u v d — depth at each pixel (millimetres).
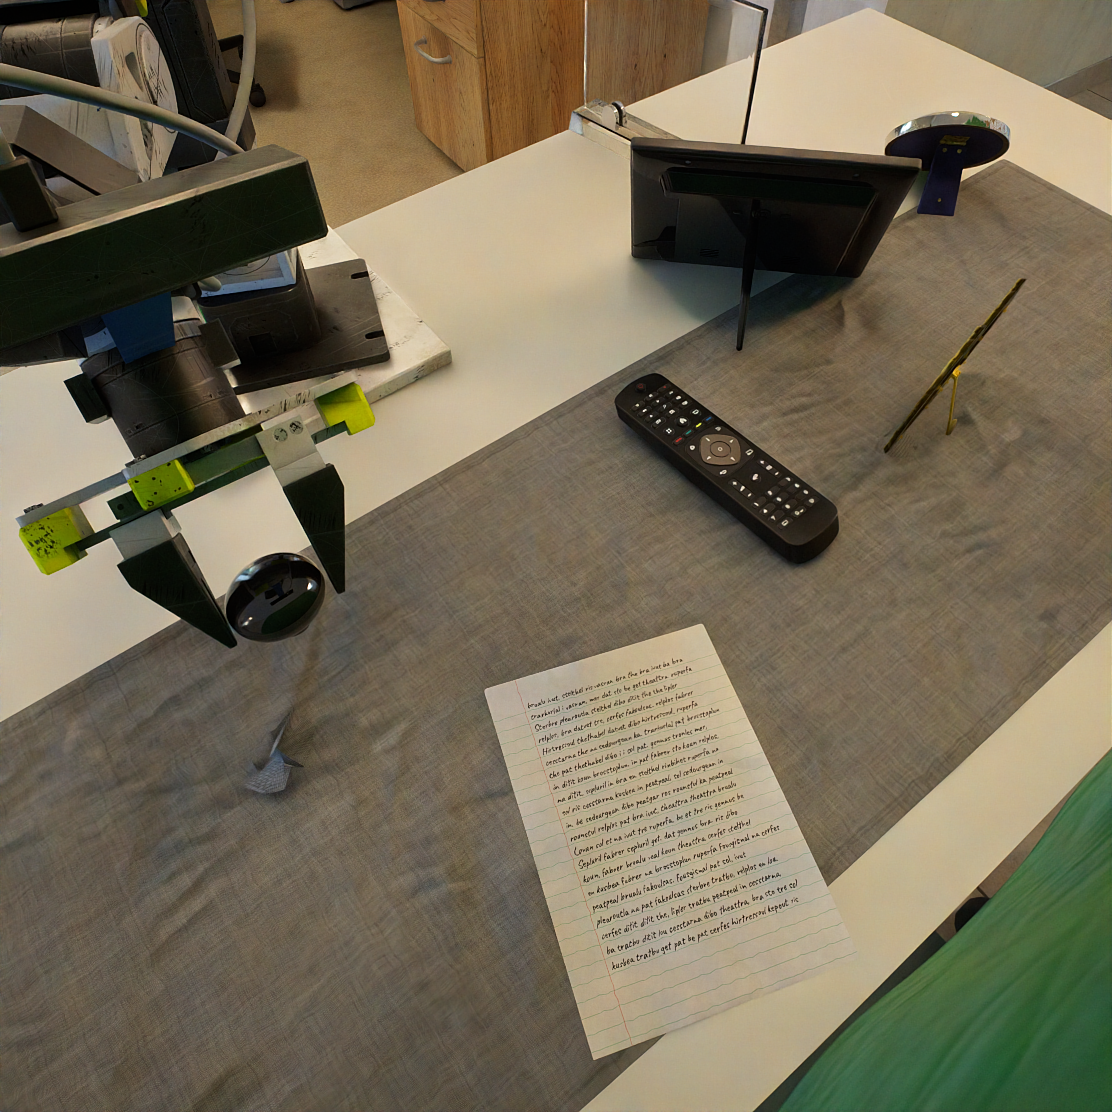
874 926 424
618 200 789
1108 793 400
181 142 496
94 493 355
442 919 430
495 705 497
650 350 670
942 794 462
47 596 548
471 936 425
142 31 331
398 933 426
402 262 742
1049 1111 173
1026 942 295
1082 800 430
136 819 462
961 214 766
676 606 533
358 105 2422
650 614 531
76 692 507
